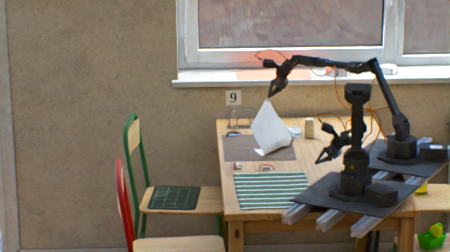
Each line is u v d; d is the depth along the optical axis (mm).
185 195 5916
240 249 4962
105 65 6042
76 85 6067
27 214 6258
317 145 5687
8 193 6215
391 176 5256
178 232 6318
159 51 6031
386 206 4816
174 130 6154
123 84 6074
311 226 4963
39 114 6104
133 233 5430
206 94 6105
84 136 6146
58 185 6218
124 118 6126
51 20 5966
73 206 6255
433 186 6018
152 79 6072
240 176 5294
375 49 6247
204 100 6114
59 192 6229
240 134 5829
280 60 6246
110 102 6099
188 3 6142
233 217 4901
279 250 6361
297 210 4818
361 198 4893
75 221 6279
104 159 6186
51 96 6079
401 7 6210
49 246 6315
